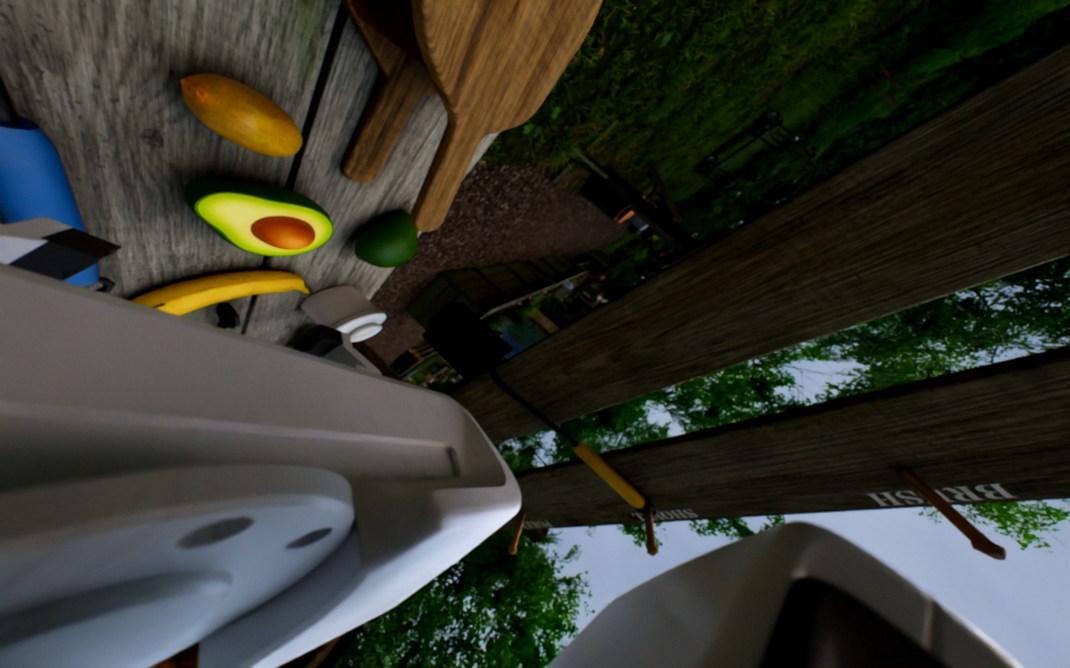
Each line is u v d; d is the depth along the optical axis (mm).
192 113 176
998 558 224
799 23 1878
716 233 1639
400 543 52
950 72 5249
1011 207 210
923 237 233
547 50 210
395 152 291
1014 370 239
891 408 282
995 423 254
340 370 92
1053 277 7879
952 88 6216
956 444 271
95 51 136
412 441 89
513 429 535
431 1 137
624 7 972
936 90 6323
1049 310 8060
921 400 270
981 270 226
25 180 144
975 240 222
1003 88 194
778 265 280
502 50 184
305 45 177
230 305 339
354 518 51
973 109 202
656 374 374
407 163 313
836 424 307
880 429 292
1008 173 205
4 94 123
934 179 220
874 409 288
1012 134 199
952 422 266
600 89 1316
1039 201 204
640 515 477
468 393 554
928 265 237
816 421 314
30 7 118
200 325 68
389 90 221
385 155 274
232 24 153
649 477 440
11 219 158
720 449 374
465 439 112
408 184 345
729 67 1840
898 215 234
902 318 6532
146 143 176
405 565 56
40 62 131
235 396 58
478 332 437
